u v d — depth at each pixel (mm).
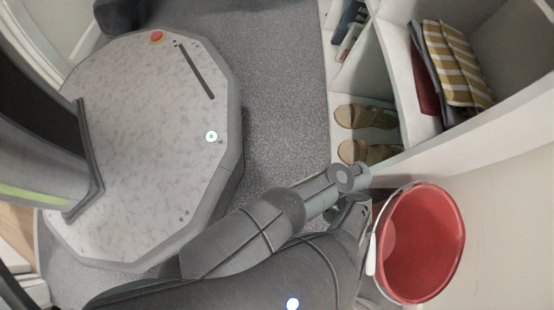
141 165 303
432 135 322
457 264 376
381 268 337
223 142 346
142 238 272
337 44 791
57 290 302
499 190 330
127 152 302
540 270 171
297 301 59
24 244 281
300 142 657
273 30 772
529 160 253
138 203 286
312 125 682
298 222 91
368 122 699
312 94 716
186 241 297
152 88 343
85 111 295
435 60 297
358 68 584
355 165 139
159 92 344
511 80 286
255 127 640
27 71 110
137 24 595
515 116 139
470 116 280
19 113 95
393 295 325
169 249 282
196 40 393
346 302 75
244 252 65
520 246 243
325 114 704
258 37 745
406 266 510
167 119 335
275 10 814
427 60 312
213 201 321
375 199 657
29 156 111
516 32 235
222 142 346
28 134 113
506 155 281
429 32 319
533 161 243
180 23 698
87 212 252
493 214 338
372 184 576
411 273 469
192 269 57
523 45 227
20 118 97
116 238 258
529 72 231
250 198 579
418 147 283
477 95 266
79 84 303
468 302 335
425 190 437
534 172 239
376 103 750
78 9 391
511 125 160
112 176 284
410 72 356
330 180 114
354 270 82
